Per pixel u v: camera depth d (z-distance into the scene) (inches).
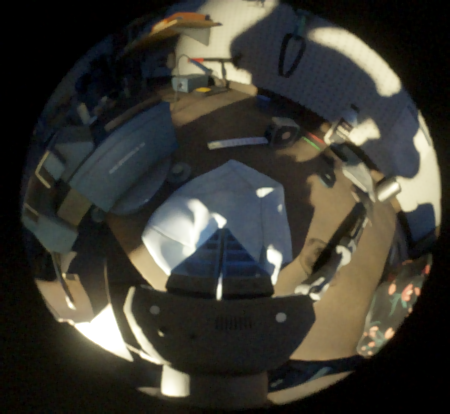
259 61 10.51
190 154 9.29
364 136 9.48
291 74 9.28
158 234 5.83
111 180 4.98
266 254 6.36
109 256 34.07
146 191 6.78
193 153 9.35
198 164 8.91
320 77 7.98
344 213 8.43
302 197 8.57
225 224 5.70
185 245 6.16
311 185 9.18
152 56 13.91
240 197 6.92
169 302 2.12
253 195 6.99
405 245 7.41
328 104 10.41
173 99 14.07
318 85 9.16
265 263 5.89
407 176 5.47
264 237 6.19
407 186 6.02
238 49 9.68
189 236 6.32
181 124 11.12
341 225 7.91
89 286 6.02
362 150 11.57
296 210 8.06
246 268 3.65
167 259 5.55
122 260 34.77
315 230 7.55
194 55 12.78
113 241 37.03
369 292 5.12
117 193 5.78
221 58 12.02
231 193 7.04
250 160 9.52
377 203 9.89
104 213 6.26
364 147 10.49
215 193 7.03
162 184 7.36
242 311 2.09
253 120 12.45
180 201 6.30
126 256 35.78
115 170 4.92
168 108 5.24
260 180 8.27
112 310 5.85
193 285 2.77
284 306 2.11
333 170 10.56
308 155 10.86
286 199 8.34
